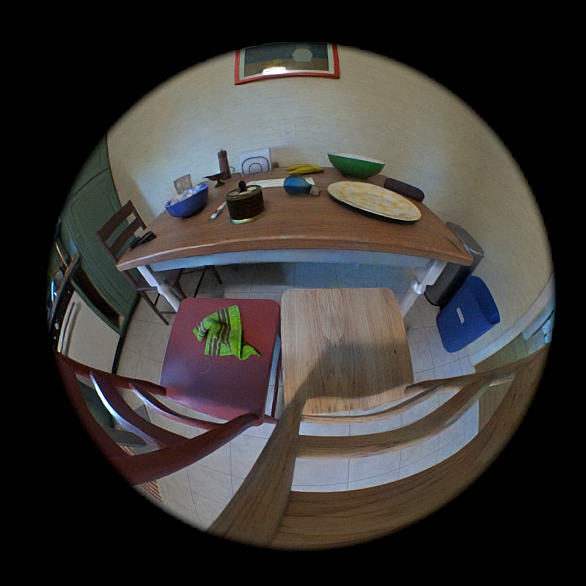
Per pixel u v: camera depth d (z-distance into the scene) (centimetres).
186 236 31.1
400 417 63.4
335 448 10.0
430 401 64.9
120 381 18.3
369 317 52.2
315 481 44.8
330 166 72.5
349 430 63.4
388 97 26.8
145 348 86.2
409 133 44.0
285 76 23.0
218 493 32.0
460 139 27.3
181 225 35.5
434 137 38.4
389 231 29.7
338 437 14.7
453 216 80.7
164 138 38.9
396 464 44.4
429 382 27.6
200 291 118.3
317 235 28.0
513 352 57.5
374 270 127.8
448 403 14.0
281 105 41.1
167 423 56.8
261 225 30.6
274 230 29.2
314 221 31.0
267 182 50.5
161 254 28.9
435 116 23.8
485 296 62.8
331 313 53.5
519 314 28.9
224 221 33.2
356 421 21.4
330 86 28.9
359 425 64.5
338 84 26.8
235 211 29.4
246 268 131.1
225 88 23.8
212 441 13.9
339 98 35.6
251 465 50.4
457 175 52.8
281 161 70.6
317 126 52.6
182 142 47.5
